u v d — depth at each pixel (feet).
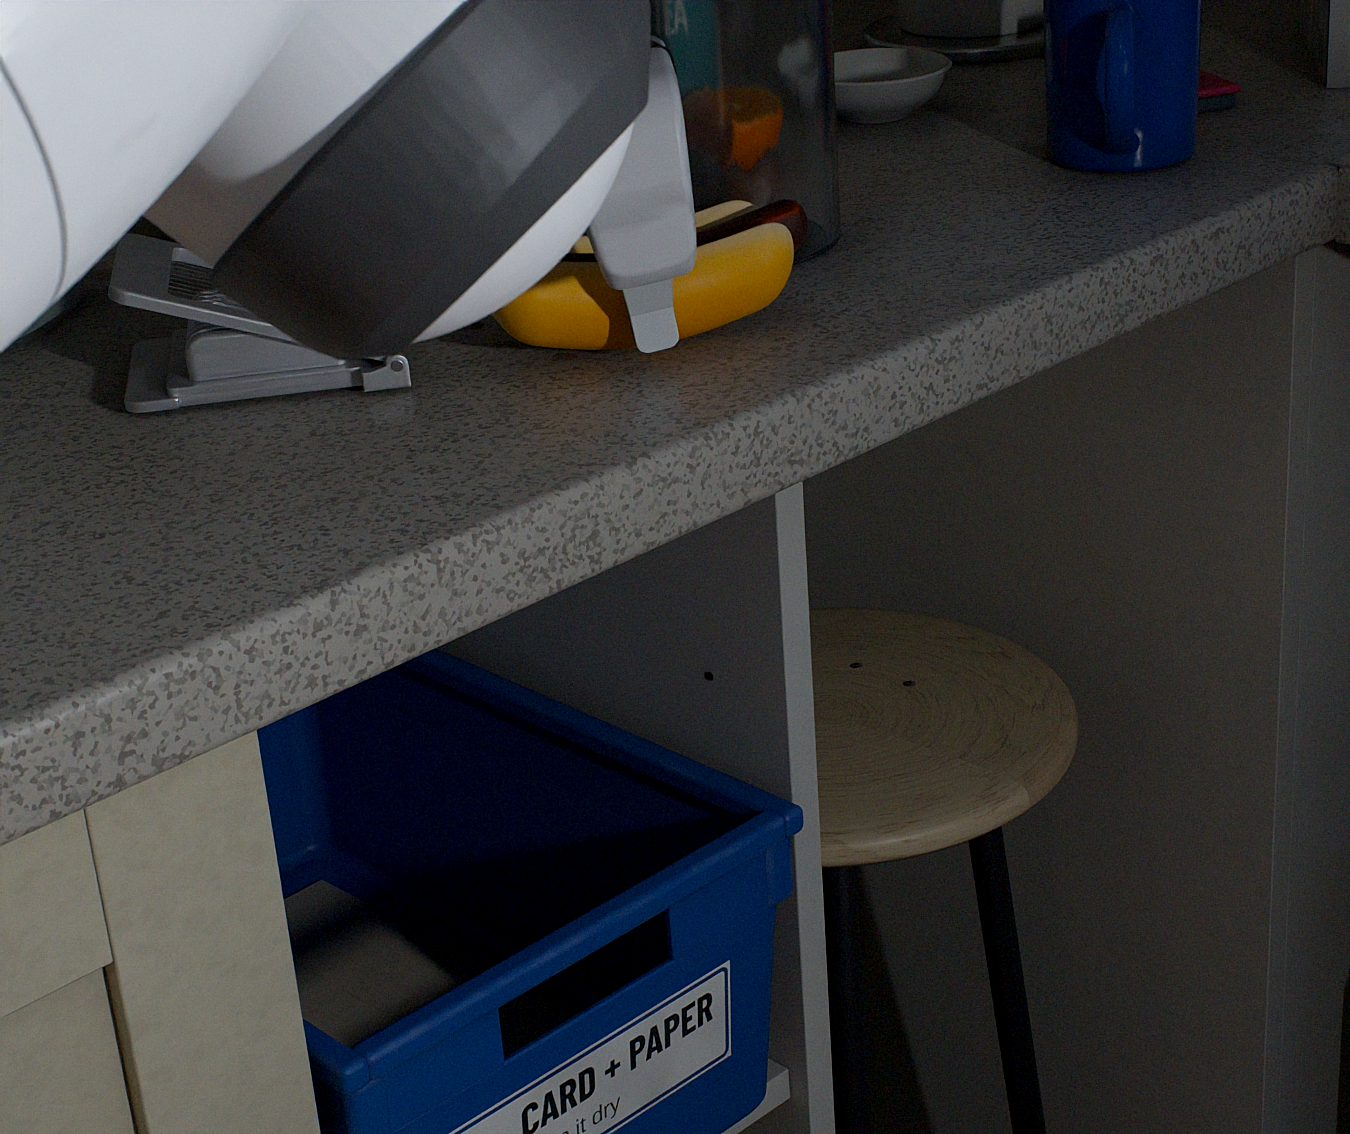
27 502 2.982
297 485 2.971
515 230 1.493
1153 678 4.611
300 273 1.496
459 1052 3.265
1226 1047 4.800
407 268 1.480
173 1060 2.786
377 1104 3.170
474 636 4.179
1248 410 4.239
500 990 3.262
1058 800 4.910
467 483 2.938
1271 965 4.652
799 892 3.764
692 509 3.054
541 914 4.183
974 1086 5.410
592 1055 3.467
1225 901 4.670
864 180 4.066
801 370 3.225
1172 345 4.312
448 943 4.312
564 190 1.502
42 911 2.604
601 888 4.033
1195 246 3.706
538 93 1.463
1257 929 4.635
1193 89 3.973
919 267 3.603
